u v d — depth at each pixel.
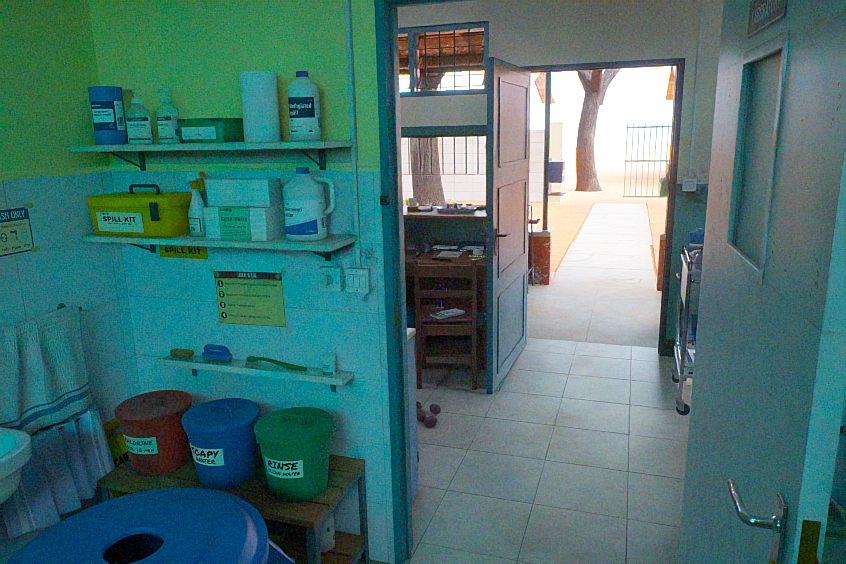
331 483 2.209
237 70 2.205
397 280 2.228
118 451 2.510
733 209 1.474
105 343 2.480
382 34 2.005
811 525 0.932
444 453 3.305
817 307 0.887
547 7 4.349
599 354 4.700
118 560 1.667
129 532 1.478
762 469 1.128
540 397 3.969
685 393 3.980
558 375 4.317
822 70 0.906
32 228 2.151
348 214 2.185
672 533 2.614
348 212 2.183
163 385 2.625
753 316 1.235
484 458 3.245
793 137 1.028
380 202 2.116
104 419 2.495
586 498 2.875
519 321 4.639
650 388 4.068
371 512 2.439
